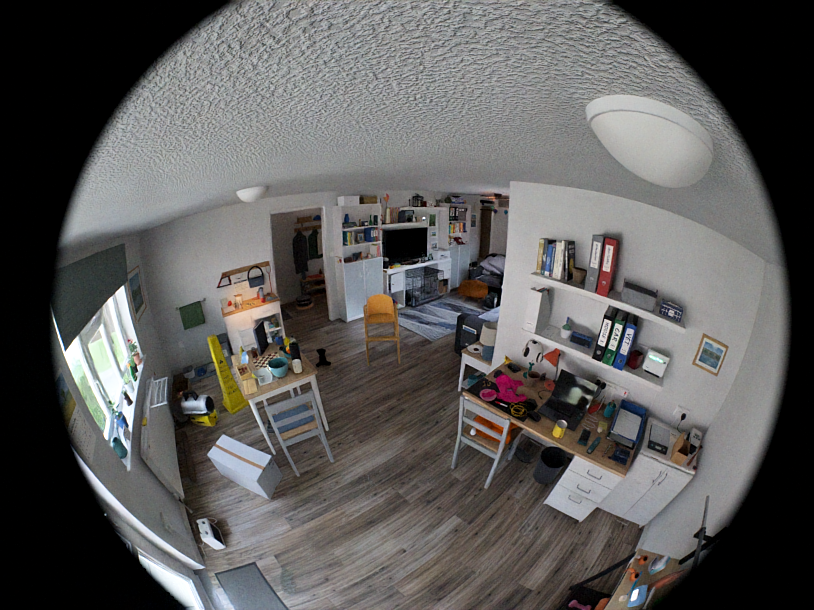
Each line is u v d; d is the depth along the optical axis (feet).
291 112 1.255
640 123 0.642
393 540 4.932
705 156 0.479
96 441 1.274
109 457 1.519
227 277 10.909
